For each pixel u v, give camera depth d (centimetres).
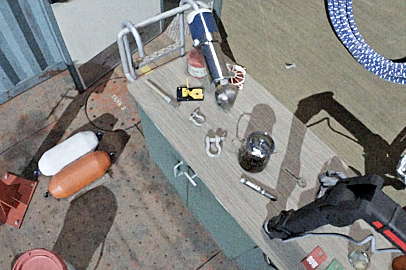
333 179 86.2
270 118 104.5
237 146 96.4
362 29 64.1
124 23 96.8
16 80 193.8
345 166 94.4
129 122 193.9
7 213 145.6
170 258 144.3
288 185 88.9
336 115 87.9
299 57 88.6
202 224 143.5
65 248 140.9
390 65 58.8
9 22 156.2
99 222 152.2
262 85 113.5
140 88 108.5
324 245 77.5
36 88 207.0
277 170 91.9
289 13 81.7
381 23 58.6
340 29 66.1
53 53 203.3
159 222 155.8
